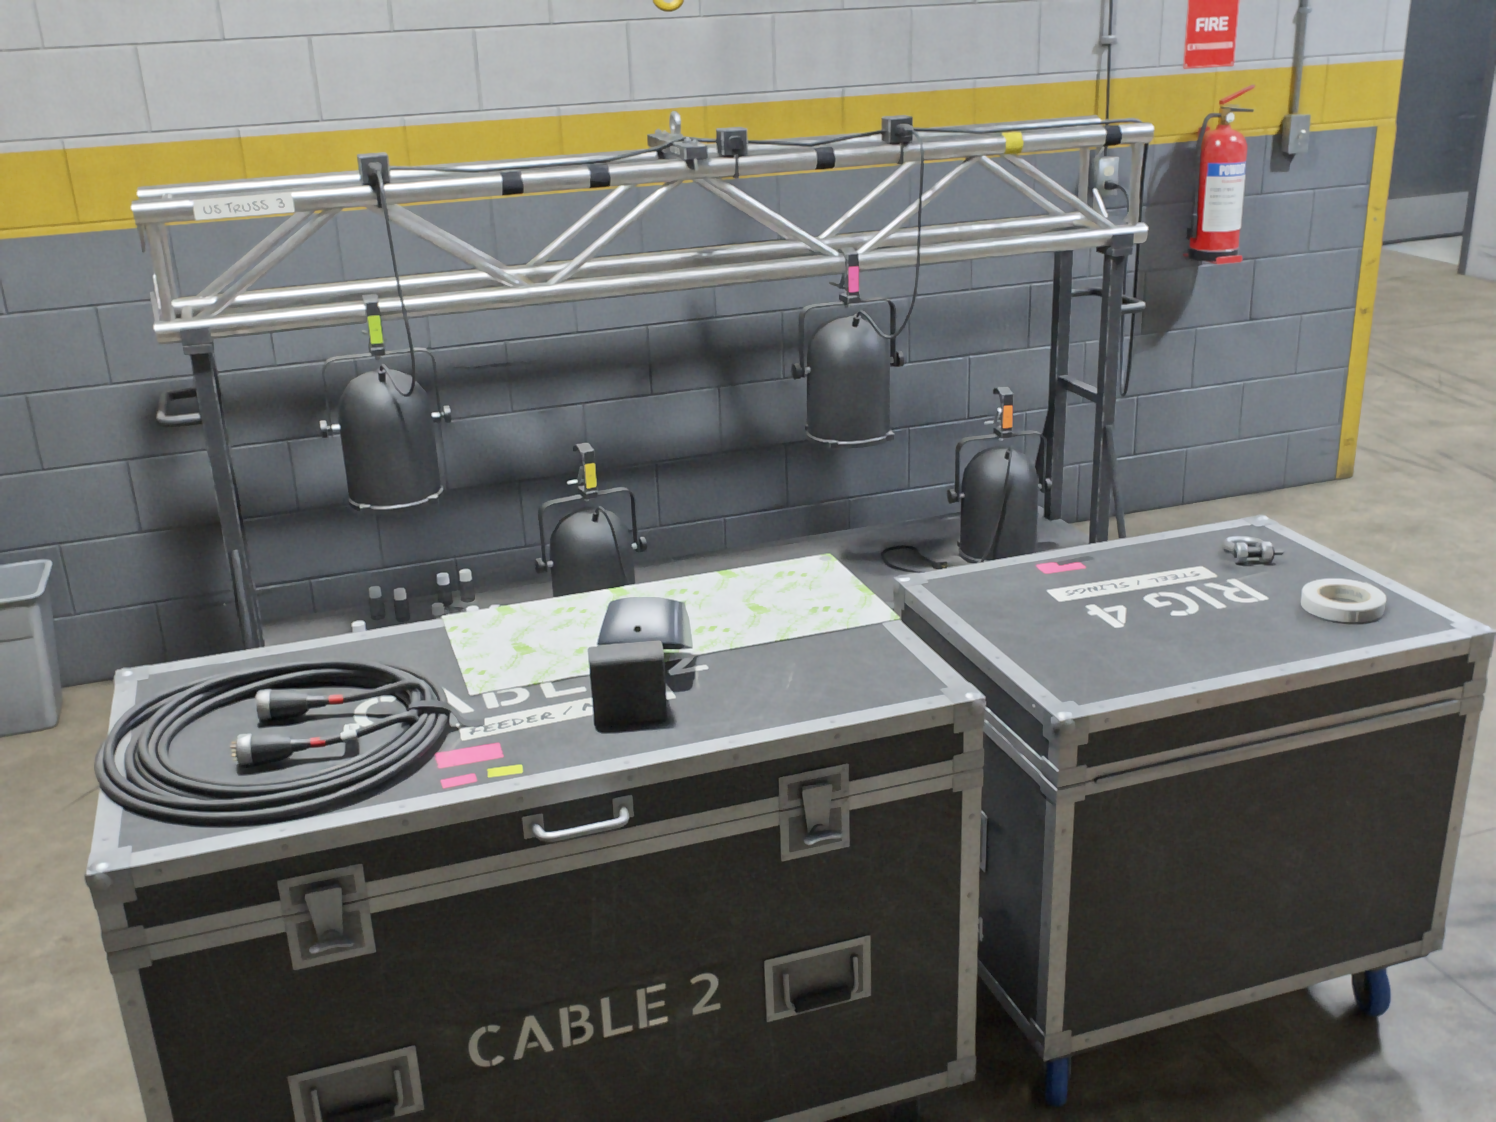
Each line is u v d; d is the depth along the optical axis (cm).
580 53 383.8
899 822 202.3
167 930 172.8
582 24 381.5
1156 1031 253.5
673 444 429.8
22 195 353.7
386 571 415.1
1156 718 210.5
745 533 447.3
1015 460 396.3
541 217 395.1
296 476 397.8
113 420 377.9
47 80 347.2
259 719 199.8
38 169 352.9
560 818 184.9
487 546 422.2
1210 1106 236.5
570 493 424.7
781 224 350.4
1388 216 910.5
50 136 351.4
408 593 419.4
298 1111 186.9
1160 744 212.7
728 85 399.0
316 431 395.4
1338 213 476.4
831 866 201.1
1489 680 369.6
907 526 434.3
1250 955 234.0
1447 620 231.0
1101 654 224.4
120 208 361.5
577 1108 201.4
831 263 356.5
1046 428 430.1
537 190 328.7
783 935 202.6
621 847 189.0
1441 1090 237.8
